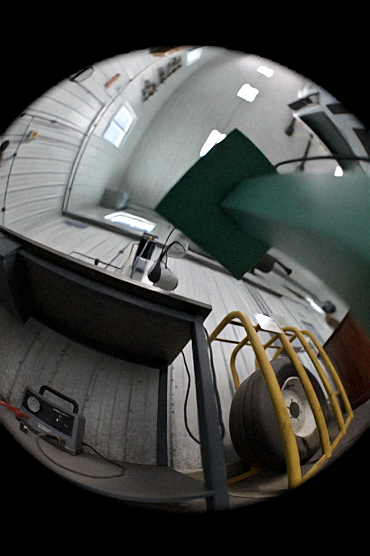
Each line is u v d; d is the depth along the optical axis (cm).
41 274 45.7
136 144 331.5
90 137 143.4
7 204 61.0
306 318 297.1
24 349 40.2
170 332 64.5
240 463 30.1
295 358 51.3
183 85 182.3
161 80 112.6
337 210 6.2
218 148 26.9
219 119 288.5
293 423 34.4
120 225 275.1
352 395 28.4
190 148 357.3
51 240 130.1
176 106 253.8
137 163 373.3
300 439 20.3
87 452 16.9
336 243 6.0
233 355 96.2
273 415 33.3
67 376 48.3
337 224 6.0
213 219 37.0
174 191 32.8
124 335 65.2
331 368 53.6
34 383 31.1
